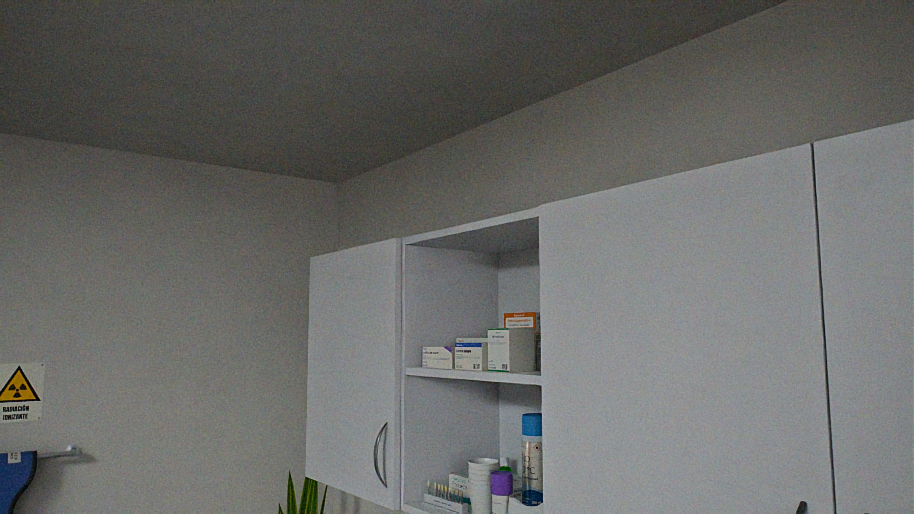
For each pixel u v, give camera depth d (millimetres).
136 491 2127
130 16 1278
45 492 1981
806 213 846
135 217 2198
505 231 1448
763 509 866
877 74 1097
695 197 976
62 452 1960
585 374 1124
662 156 1426
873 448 768
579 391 1132
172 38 1372
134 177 2207
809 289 837
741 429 897
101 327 2109
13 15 1273
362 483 1695
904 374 748
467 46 1415
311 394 1966
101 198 2142
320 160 2317
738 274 915
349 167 2413
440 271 1701
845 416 794
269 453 2394
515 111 1820
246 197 2428
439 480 1643
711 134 1335
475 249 1741
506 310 1779
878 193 781
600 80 1581
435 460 1641
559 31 1347
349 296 1815
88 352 2081
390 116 1860
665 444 990
